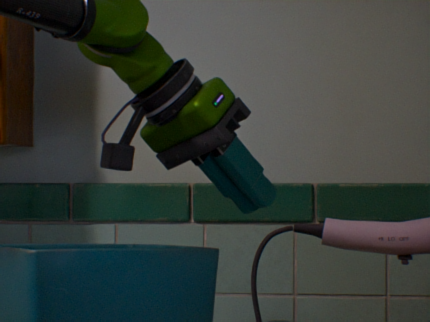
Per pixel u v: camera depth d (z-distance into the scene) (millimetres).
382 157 1496
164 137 1183
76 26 1100
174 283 1175
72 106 1551
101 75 1547
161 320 1169
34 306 1109
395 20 1500
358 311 1485
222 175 1199
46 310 1113
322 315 1491
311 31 1514
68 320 1123
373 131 1498
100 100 1546
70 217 1539
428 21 1495
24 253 1116
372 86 1501
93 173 1544
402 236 1323
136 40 1139
